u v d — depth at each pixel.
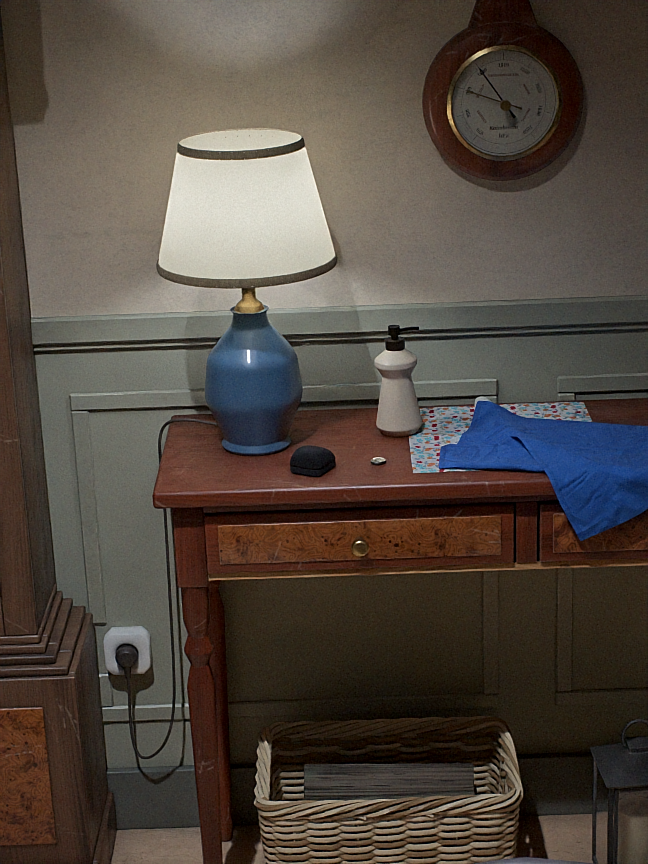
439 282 2.971
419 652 3.195
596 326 2.988
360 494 2.680
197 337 2.985
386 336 2.993
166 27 2.834
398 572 2.754
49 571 3.068
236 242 2.627
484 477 2.688
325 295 2.978
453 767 3.082
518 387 3.031
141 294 2.977
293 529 2.720
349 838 2.926
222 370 2.761
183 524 2.723
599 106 2.875
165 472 2.759
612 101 2.873
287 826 2.924
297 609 3.167
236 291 2.976
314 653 3.195
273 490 2.679
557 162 2.905
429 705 3.222
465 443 2.824
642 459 2.727
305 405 3.041
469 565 2.750
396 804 2.908
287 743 3.255
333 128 2.886
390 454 2.796
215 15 2.827
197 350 3.009
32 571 2.903
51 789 2.980
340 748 3.171
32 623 2.920
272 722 3.241
